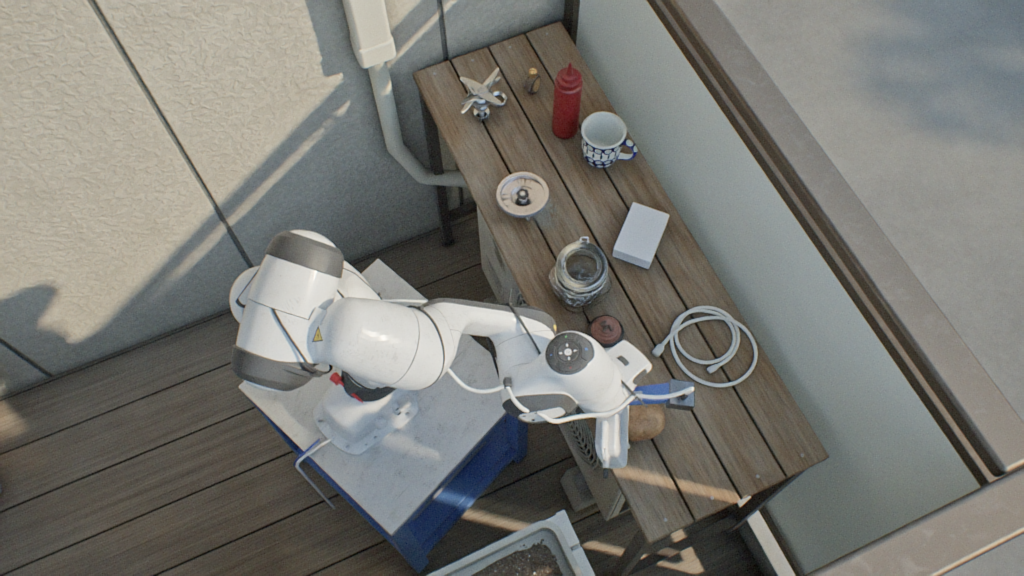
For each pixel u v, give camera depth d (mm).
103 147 1760
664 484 1516
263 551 2184
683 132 1688
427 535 2054
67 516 2222
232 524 2213
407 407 1773
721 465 1544
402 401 1737
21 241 1890
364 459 1736
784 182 1398
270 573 2161
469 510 2227
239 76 1753
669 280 1700
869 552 1069
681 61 1583
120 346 2403
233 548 2187
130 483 2259
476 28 1930
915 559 1066
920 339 1193
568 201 1768
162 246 2109
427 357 1165
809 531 1857
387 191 2317
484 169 1802
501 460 2145
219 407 2348
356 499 1701
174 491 2249
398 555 2179
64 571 2164
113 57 1587
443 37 1920
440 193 2308
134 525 2212
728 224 1656
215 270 2288
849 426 1514
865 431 1469
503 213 1756
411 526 2064
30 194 1785
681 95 1635
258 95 1820
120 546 2190
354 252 2507
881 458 1454
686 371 1601
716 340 1634
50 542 2194
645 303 1668
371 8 1669
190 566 2168
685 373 1606
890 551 1070
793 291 1517
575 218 1750
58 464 2281
